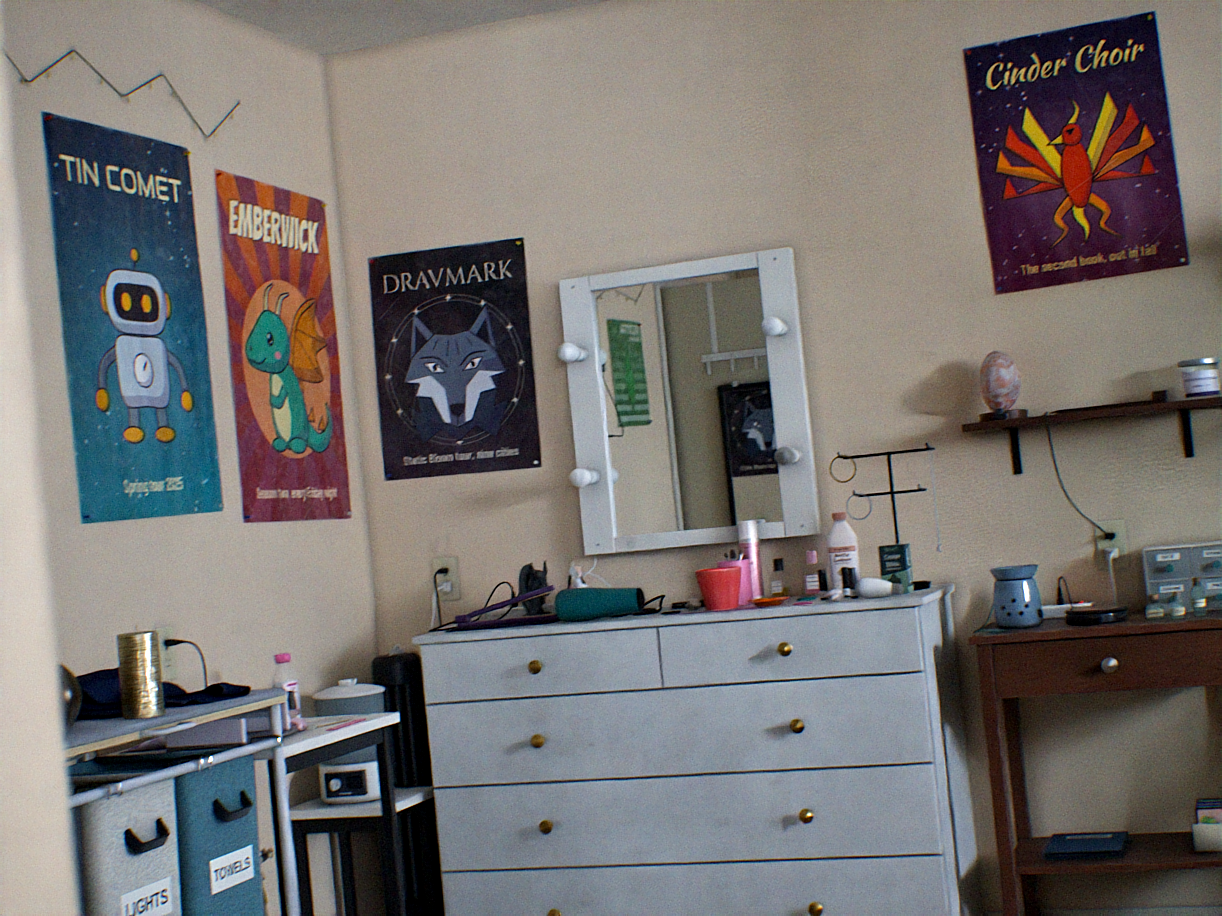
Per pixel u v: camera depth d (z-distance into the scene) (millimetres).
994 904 4607
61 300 3916
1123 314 4512
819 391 4750
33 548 367
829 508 4741
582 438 4900
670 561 4875
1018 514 4591
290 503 4754
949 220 4646
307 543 4821
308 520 4839
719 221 4835
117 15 4237
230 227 4612
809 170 4760
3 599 357
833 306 4739
